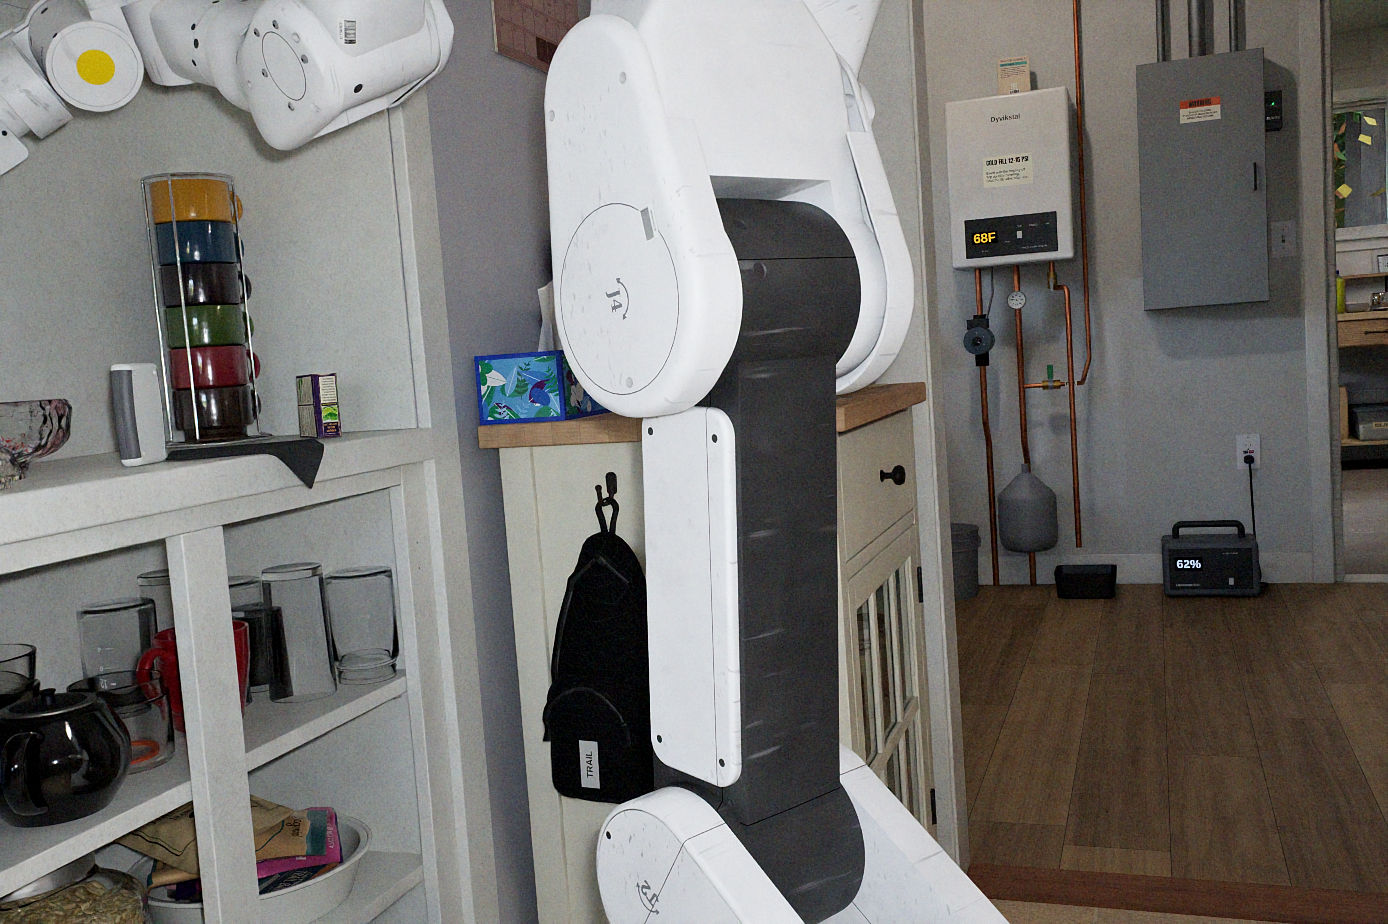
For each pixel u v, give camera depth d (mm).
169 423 1520
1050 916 2092
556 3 1954
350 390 1572
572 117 879
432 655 1559
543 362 1638
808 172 922
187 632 1180
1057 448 4667
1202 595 4325
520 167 1836
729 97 879
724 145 872
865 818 982
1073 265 4583
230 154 1591
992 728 3079
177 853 1370
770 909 873
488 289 1733
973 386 4741
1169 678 3398
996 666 3634
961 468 4787
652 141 823
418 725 1538
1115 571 4517
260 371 1611
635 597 1588
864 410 1607
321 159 1550
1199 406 4498
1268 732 2919
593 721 1565
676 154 824
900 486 1921
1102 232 4540
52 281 1433
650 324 843
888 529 1831
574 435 1620
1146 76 4314
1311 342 4348
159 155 1593
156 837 1392
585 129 870
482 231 1724
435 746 1558
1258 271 4266
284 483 1280
